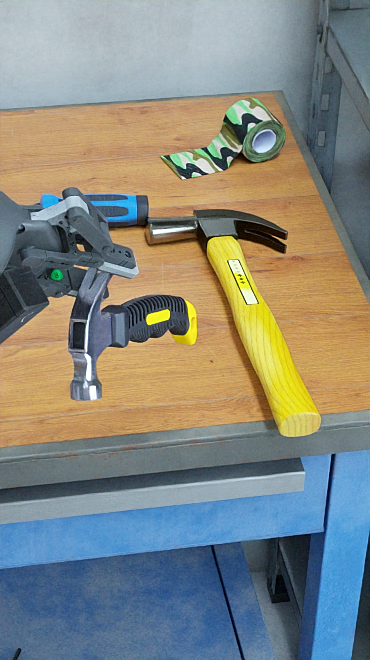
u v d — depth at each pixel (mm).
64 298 1551
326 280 1587
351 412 1434
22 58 1827
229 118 1749
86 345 1178
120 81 1869
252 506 1507
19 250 1129
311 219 1670
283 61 1893
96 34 1826
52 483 1403
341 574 1592
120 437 1400
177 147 1772
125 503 1426
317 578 1602
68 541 1491
